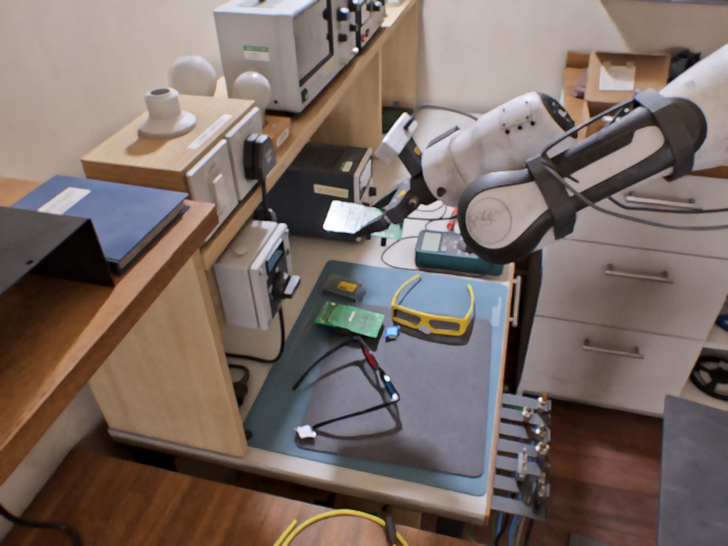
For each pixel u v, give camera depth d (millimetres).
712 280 1383
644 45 1613
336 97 1028
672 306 1455
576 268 1458
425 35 1745
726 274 1364
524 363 1699
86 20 776
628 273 1392
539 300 1547
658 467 1652
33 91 707
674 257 1371
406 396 930
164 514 781
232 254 693
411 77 1786
